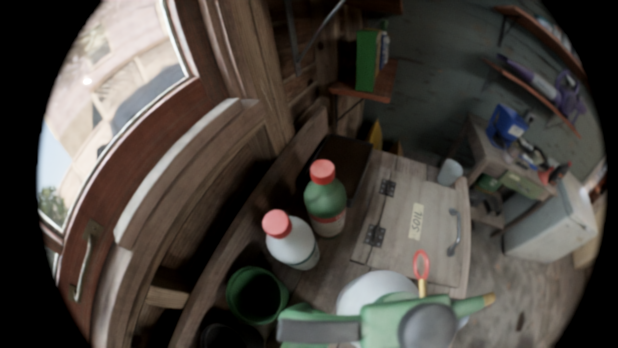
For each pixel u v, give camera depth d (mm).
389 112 1181
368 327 95
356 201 440
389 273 197
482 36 424
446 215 361
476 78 646
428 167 489
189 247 287
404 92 1002
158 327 171
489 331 525
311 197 259
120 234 81
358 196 448
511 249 779
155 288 134
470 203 987
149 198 114
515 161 521
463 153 1104
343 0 176
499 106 570
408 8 535
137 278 91
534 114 468
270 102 298
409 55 781
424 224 356
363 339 91
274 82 283
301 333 87
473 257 962
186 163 154
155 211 120
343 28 657
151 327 151
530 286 565
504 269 801
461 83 736
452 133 1045
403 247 331
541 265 613
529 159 511
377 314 100
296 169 439
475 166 697
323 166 230
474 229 1052
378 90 498
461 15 405
